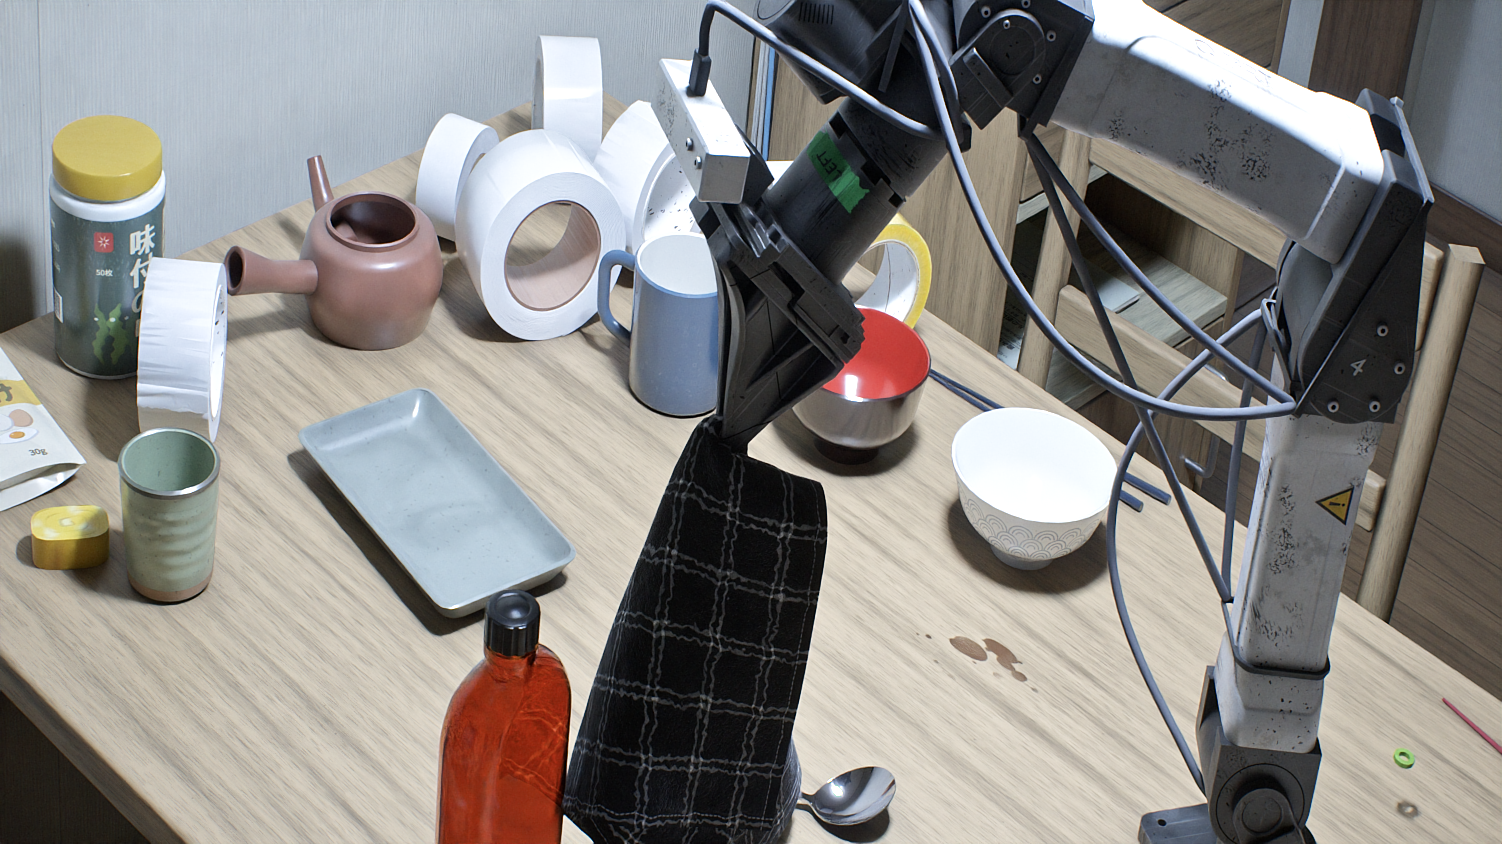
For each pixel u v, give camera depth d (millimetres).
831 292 1534
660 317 2122
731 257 1513
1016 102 1504
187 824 1770
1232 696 1687
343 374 2152
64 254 2069
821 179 1527
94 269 2065
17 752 2393
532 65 2563
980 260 2644
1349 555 3422
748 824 1662
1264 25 2841
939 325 2300
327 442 2065
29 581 1928
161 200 2078
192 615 1921
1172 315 1541
